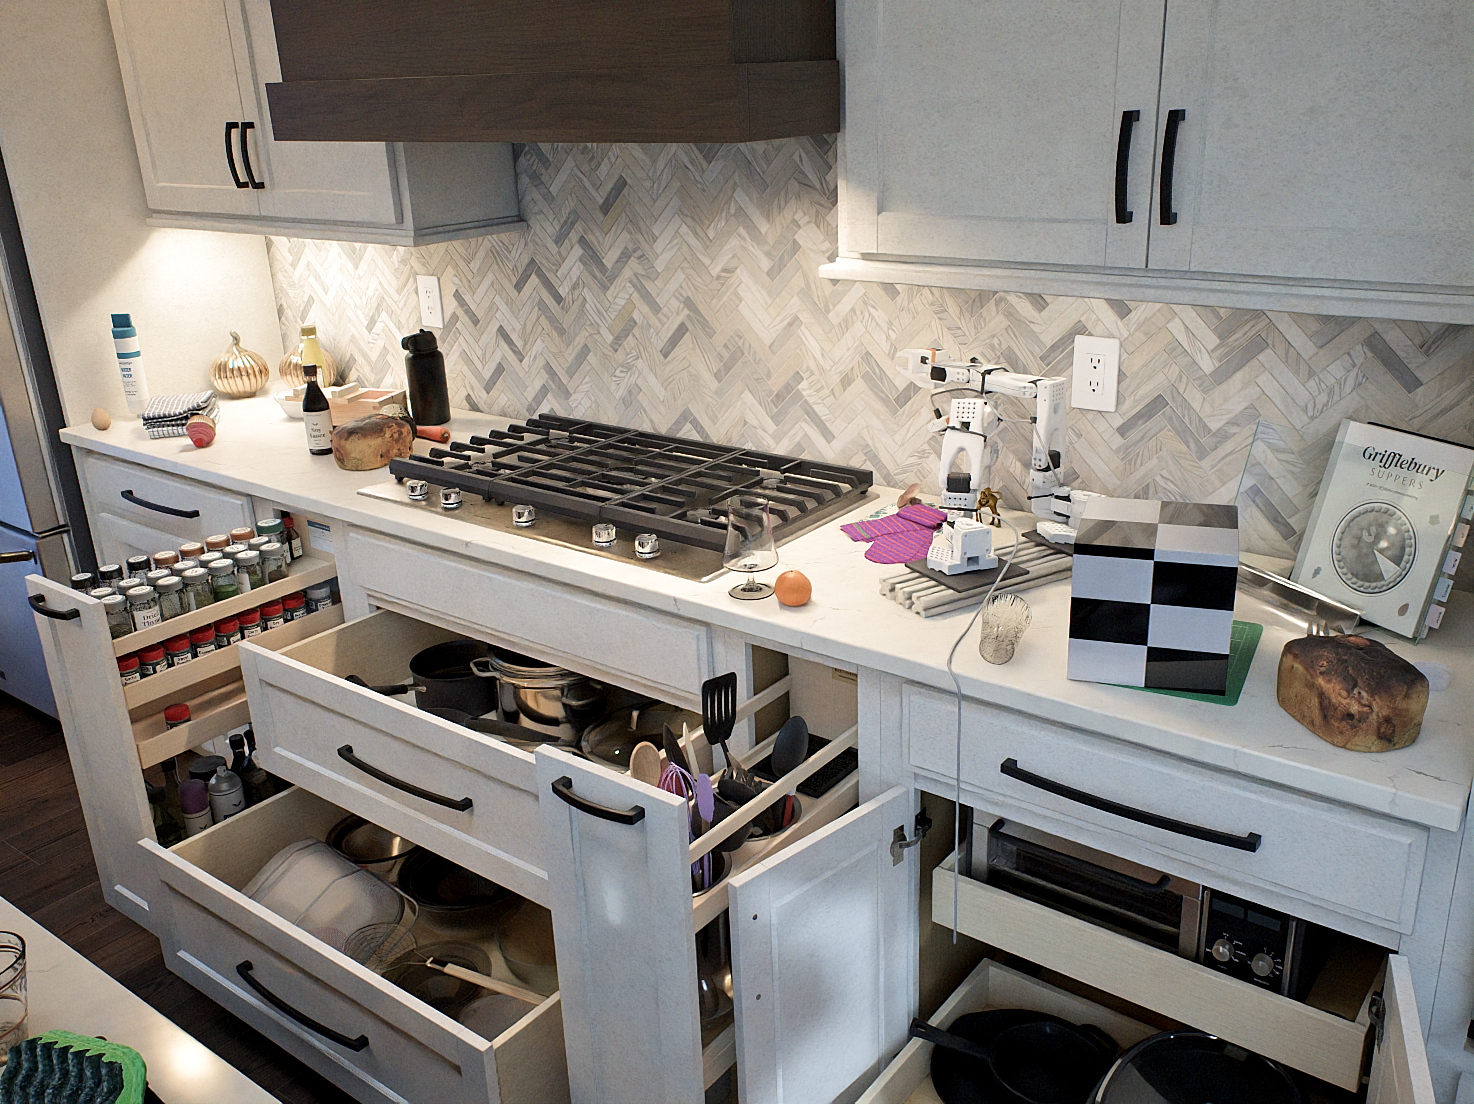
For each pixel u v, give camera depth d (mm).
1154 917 1853
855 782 1965
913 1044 1968
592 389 2915
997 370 2154
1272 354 1983
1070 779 1693
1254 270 1656
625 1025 1782
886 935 1913
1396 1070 1390
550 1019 1938
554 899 1781
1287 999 1642
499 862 2103
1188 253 1700
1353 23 1516
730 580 2071
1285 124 1592
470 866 2161
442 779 2150
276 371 3618
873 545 2189
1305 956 1663
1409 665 1493
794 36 1868
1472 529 1886
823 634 1859
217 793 2593
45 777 3413
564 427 2890
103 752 2442
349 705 2245
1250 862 1570
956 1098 1957
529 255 2910
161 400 3130
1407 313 1562
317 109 2311
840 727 2082
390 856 2645
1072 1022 2061
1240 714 1590
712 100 1782
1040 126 1781
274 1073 2356
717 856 1831
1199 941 1749
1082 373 2176
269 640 2587
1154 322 2080
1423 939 1490
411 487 2493
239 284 3483
